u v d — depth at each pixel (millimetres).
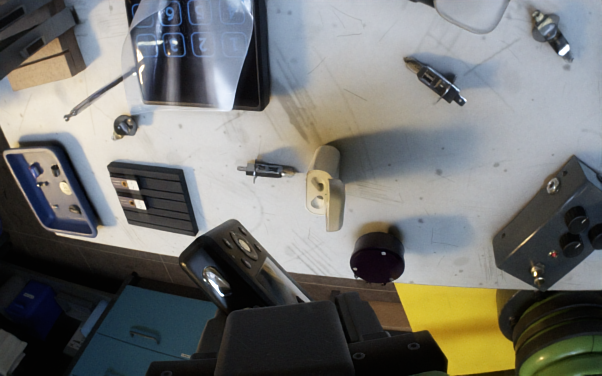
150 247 484
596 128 249
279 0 267
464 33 245
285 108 319
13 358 1443
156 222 434
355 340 136
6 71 246
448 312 547
